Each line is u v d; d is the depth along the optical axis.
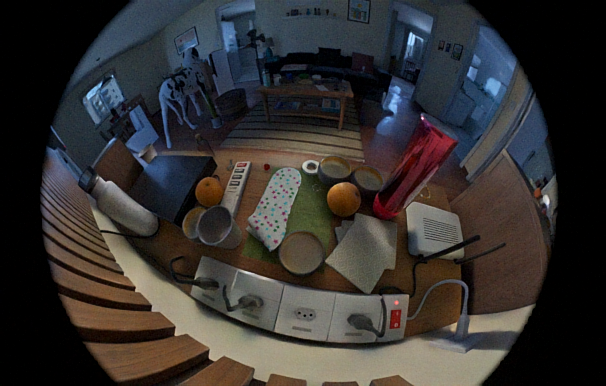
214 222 0.267
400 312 0.166
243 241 0.287
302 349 0.144
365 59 1.612
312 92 1.112
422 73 1.621
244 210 0.325
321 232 0.294
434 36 0.809
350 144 1.271
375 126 1.446
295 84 1.150
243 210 0.325
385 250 0.237
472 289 0.173
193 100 1.610
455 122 1.796
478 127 1.423
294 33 1.690
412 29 1.954
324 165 0.375
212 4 0.881
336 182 0.319
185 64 1.082
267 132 1.400
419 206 0.277
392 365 0.082
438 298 0.190
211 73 2.305
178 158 0.372
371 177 0.354
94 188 0.100
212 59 1.444
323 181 0.335
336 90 1.050
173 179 0.324
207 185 0.291
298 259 0.261
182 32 1.292
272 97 1.955
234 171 0.364
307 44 1.870
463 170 1.120
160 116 2.449
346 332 0.165
